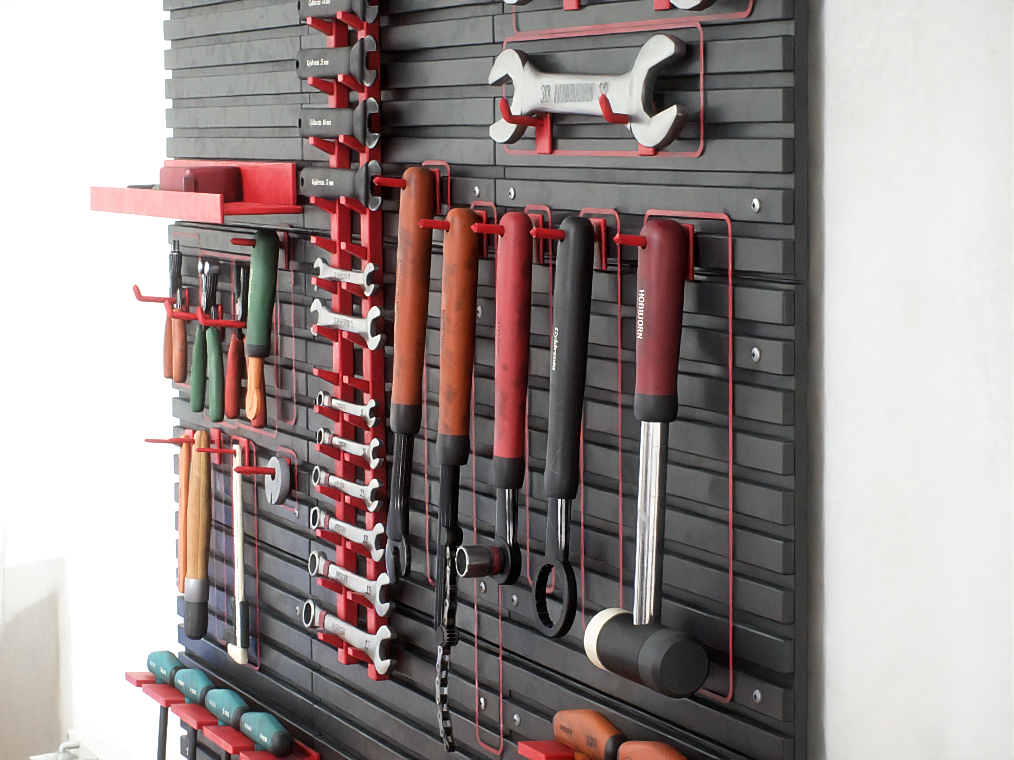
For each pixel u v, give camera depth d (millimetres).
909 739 1483
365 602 2141
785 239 1532
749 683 1591
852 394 1519
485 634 1966
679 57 1617
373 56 2099
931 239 1434
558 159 1804
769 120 1534
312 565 2258
